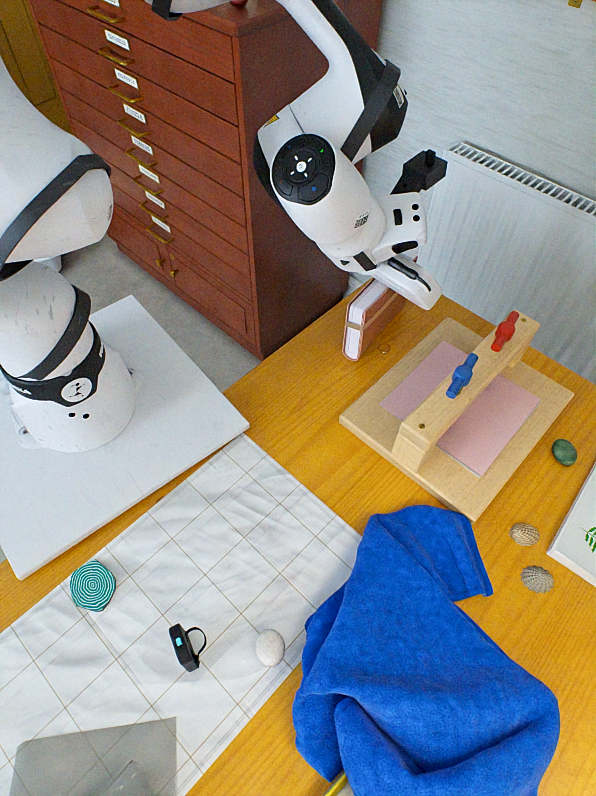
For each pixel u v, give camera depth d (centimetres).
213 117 115.3
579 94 103.3
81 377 60.9
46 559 60.7
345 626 53.1
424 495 68.3
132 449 69.5
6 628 57.8
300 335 84.8
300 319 178.0
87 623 58.2
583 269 116.1
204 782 50.0
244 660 56.3
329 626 55.8
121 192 173.4
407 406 73.7
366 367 81.0
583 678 55.8
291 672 55.8
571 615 59.6
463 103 121.2
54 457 68.6
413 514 64.5
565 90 104.6
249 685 54.9
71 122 168.7
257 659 56.4
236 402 76.7
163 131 133.0
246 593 60.5
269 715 53.4
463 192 125.4
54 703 53.6
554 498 68.3
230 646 57.1
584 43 97.6
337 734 49.4
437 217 136.0
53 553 61.1
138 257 197.7
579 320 123.8
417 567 59.3
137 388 74.8
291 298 165.4
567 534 65.0
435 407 64.3
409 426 62.6
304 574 61.9
